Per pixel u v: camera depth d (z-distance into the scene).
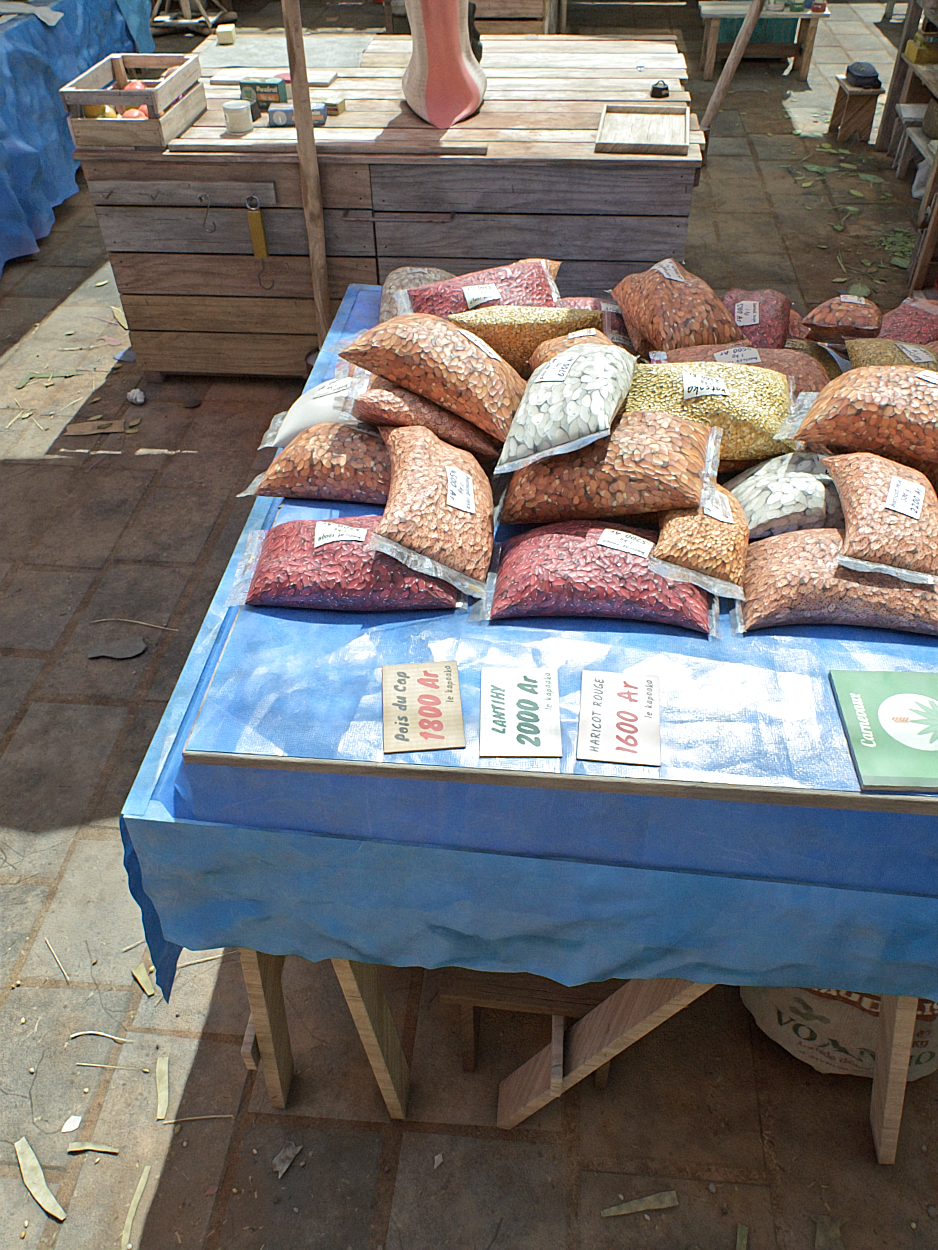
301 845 1.004
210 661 1.173
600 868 0.986
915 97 4.938
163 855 1.036
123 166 2.891
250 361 3.290
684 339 1.514
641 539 1.100
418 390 1.213
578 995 1.459
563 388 1.103
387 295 1.800
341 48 3.706
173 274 3.105
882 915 0.984
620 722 0.977
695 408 1.216
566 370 1.119
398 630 1.086
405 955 1.099
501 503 1.226
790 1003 1.561
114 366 3.487
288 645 1.072
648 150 2.756
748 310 1.618
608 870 0.987
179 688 1.138
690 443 1.119
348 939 1.078
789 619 1.067
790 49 5.970
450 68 2.933
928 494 1.083
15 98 4.102
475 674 1.034
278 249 3.018
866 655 1.044
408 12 2.830
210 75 3.463
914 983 1.050
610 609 1.075
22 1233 1.489
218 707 1.006
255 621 1.102
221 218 2.969
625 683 1.016
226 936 1.103
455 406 1.207
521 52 3.613
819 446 1.300
